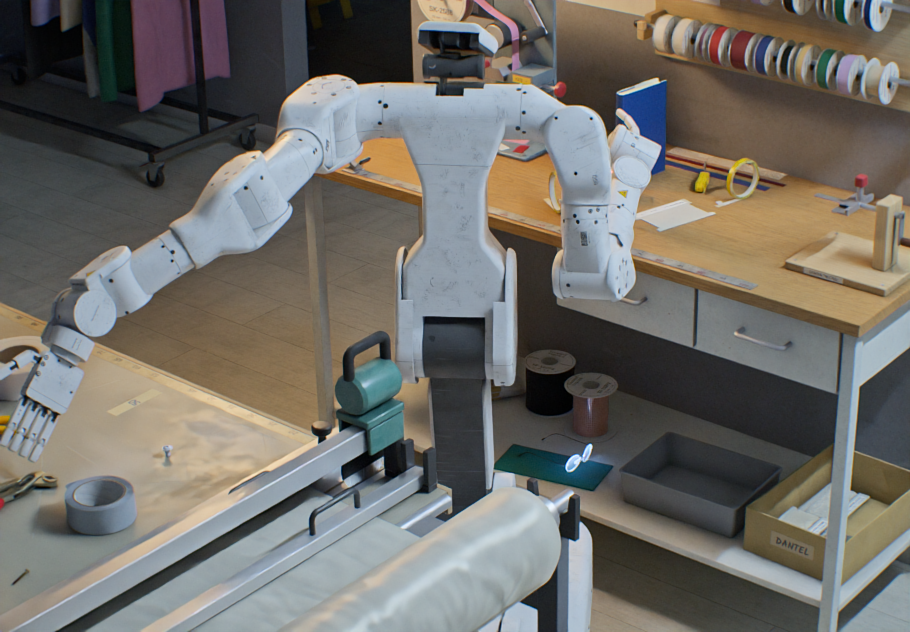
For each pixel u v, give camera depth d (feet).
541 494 14.021
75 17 21.914
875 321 11.582
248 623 8.685
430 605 8.072
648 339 15.205
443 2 14.269
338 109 10.859
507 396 15.378
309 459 9.257
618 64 14.394
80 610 8.240
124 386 10.890
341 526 9.294
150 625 8.509
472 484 12.146
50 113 24.399
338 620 7.811
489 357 11.423
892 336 12.220
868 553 12.957
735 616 13.719
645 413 15.111
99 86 22.161
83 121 24.058
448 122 11.014
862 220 12.913
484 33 10.911
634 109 13.361
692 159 14.035
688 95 14.070
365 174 13.867
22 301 19.039
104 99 21.747
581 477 14.201
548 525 8.649
